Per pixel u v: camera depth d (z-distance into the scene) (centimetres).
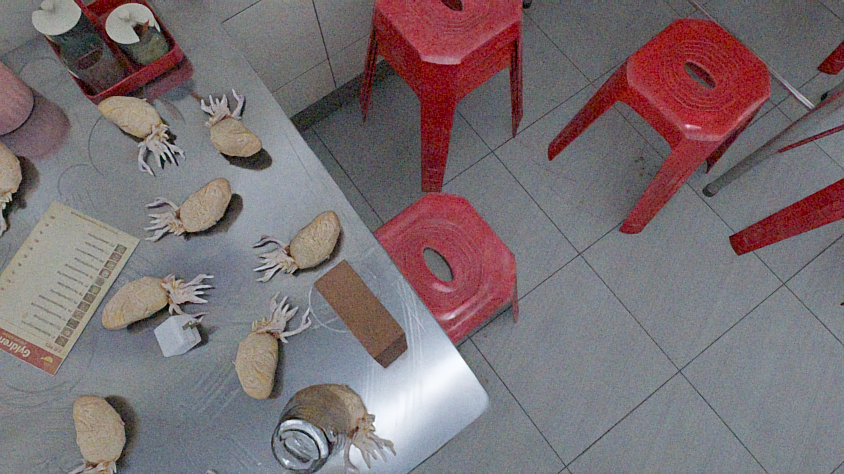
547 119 169.7
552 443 141.6
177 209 80.4
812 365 147.2
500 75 174.5
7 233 80.8
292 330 76.3
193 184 83.0
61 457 71.6
